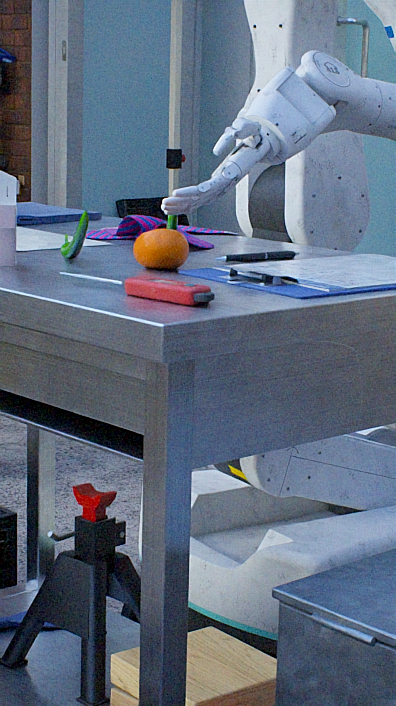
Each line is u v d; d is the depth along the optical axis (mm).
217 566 2371
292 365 1550
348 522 2440
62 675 2166
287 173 2346
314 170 2327
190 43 6766
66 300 1493
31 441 2491
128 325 1405
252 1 2366
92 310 1447
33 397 1697
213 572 2379
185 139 6844
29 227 2166
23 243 1958
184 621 1491
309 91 1882
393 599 1443
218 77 6996
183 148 6843
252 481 2406
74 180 6369
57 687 2123
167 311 1441
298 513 2715
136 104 6597
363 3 5207
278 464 2396
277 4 2310
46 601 2164
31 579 2541
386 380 1704
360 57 5243
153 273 1709
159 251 1716
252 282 1626
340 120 1976
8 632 2325
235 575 2342
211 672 1977
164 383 1422
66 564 2154
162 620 1469
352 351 1615
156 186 6776
